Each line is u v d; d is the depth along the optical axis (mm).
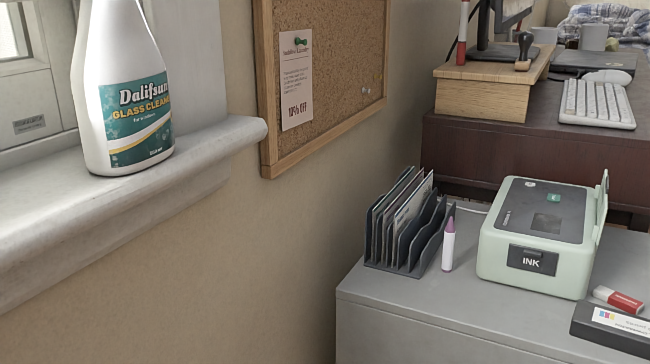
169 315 591
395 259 858
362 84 962
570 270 751
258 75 663
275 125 696
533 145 1026
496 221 816
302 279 893
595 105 1082
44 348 449
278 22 674
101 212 404
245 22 631
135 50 421
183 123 536
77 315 475
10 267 348
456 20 1585
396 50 1139
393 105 1180
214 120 576
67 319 466
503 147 1053
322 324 1007
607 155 975
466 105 1079
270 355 830
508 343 708
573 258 743
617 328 676
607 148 971
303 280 897
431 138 1113
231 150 545
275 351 844
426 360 777
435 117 1093
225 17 596
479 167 1088
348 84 905
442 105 1101
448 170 1120
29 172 445
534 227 796
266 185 736
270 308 805
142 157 440
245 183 687
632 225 1010
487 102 1058
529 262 769
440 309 757
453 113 1096
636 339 658
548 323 727
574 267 747
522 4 1218
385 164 1196
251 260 732
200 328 648
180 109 529
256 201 719
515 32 1609
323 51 800
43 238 362
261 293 773
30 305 430
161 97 451
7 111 448
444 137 1100
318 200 901
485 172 1086
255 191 712
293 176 804
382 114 1124
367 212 836
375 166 1136
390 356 805
